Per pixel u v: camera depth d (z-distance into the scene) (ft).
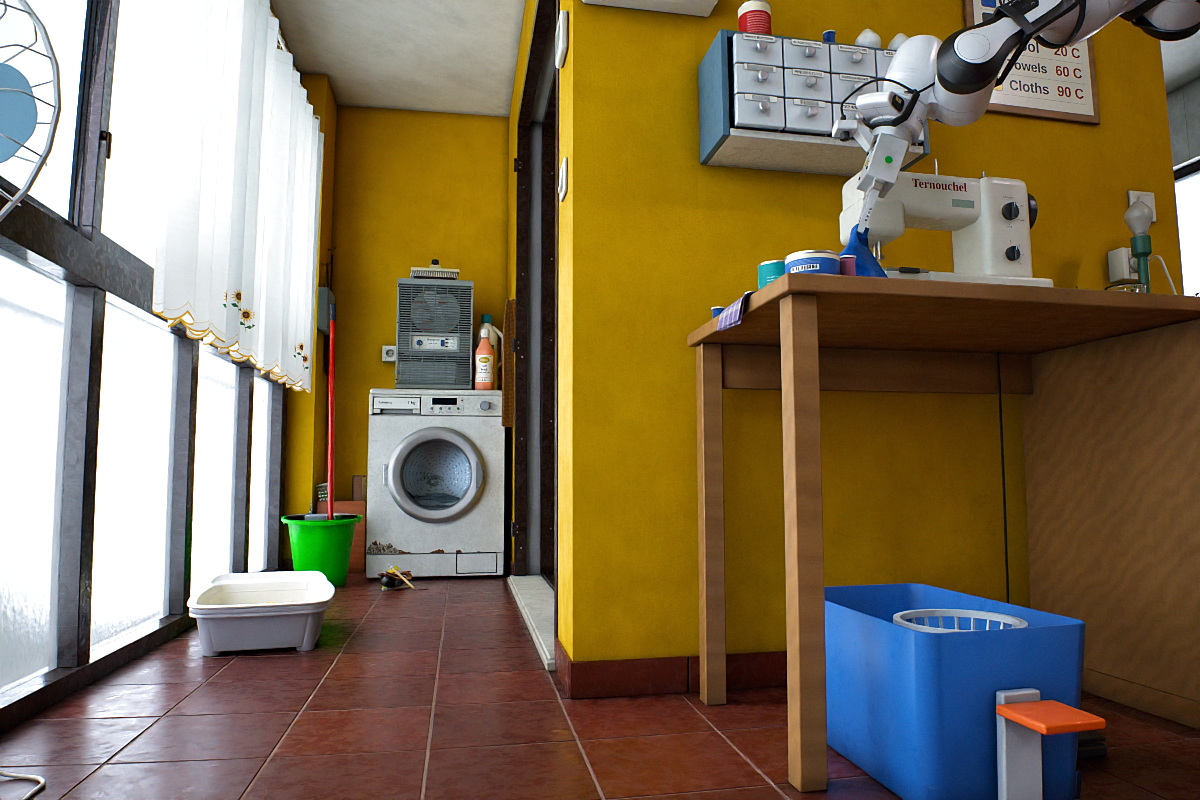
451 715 4.861
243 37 7.832
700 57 5.838
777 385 5.382
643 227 5.635
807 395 3.805
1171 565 4.559
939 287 3.930
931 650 3.321
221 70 6.920
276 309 9.345
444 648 6.773
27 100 2.681
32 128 2.701
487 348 12.068
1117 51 6.600
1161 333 4.656
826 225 5.911
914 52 4.263
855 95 5.391
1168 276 5.967
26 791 3.546
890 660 3.574
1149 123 6.595
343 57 12.003
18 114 2.684
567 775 3.876
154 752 4.120
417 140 13.788
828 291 3.815
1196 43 11.417
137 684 5.492
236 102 7.387
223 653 6.505
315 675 5.818
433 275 12.445
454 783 3.767
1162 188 6.558
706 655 5.085
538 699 5.219
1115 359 5.005
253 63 7.922
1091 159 6.439
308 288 11.272
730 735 4.468
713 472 5.201
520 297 11.284
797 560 3.724
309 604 6.592
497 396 11.658
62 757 4.003
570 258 5.625
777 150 5.502
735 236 5.763
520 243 11.352
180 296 6.185
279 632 6.541
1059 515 5.478
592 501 5.392
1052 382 5.566
